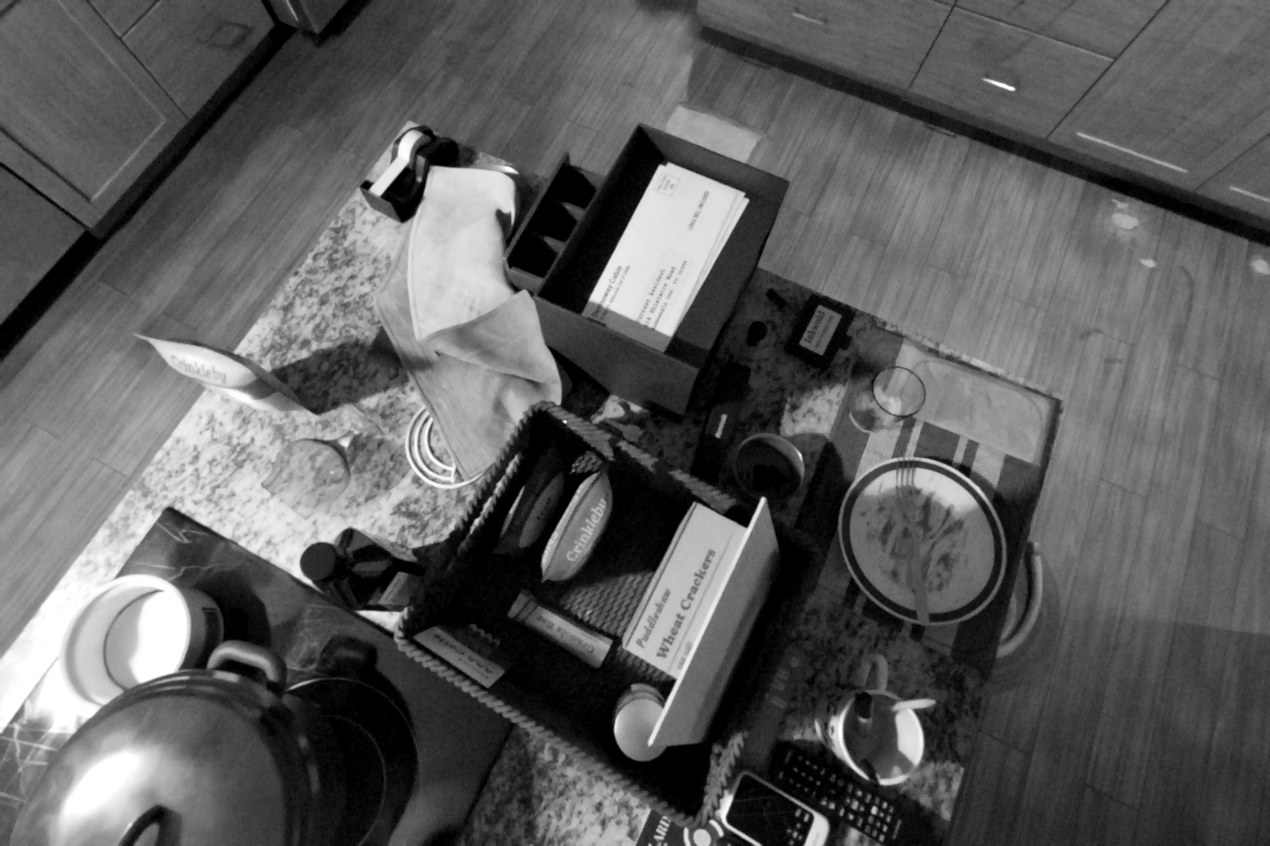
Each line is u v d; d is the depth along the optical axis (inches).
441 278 35.72
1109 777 59.85
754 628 29.46
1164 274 77.82
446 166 39.46
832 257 78.95
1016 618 41.86
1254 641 63.75
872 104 86.95
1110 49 67.73
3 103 63.34
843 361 35.23
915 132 85.31
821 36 81.46
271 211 81.77
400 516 32.52
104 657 28.77
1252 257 78.52
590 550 27.19
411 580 27.01
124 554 31.97
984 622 30.48
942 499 32.20
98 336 75.98
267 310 36.53
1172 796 59.29
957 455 33.31
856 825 27.15
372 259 37.61
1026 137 83.50
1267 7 59.11
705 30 91.67
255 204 82.15
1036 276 77.85
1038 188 82.16
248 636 30.45
